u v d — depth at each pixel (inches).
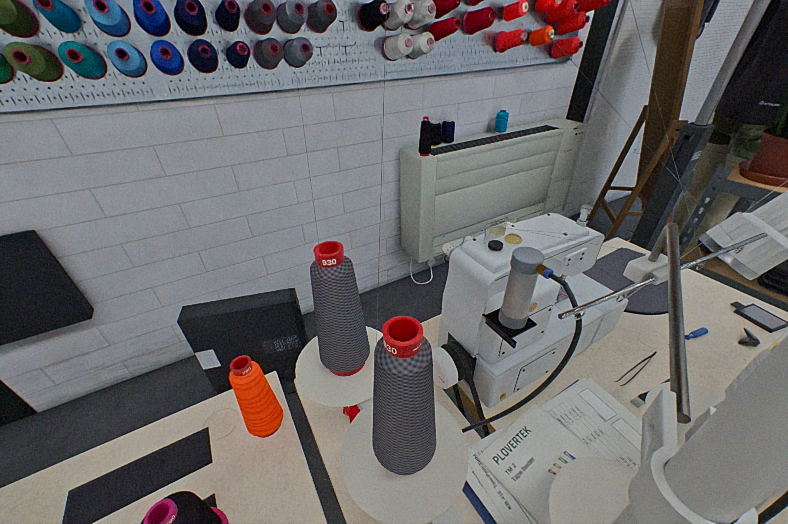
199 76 45.52
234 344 54.75
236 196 56.11
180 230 54.55
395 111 62.60
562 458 20.71
